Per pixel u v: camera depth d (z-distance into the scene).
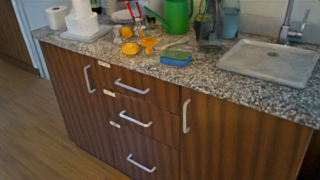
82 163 1.804
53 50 1.415
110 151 1.579
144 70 1.038
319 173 1.353
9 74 2.942
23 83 2.758
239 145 0.958
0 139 2.051
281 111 0.774
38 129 2.127
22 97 2.535
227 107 0.909
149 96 1.126
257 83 0.875
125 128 1.359
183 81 0.944
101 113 1.430
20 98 2.522
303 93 0.814
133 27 1.387
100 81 1.291
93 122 1.532
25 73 2.942
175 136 1.150
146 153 1.353
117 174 1.710
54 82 1.584
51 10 1.387
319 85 0.846
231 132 0.951
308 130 0.774
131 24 1.428
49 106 2.387
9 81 2.810
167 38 1.238
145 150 1.345
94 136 1.610
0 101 2.497
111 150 1.565
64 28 1.427
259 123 0.863
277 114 0.786
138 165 1.382
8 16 2.649
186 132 1.053
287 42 1.107
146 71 1.033
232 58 1.027
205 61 1.025
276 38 1.172
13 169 1.792
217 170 1.093
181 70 0.976
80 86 1.426
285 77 0.891
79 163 1.805
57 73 1.509
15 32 2.724
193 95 0.975
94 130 1.572
